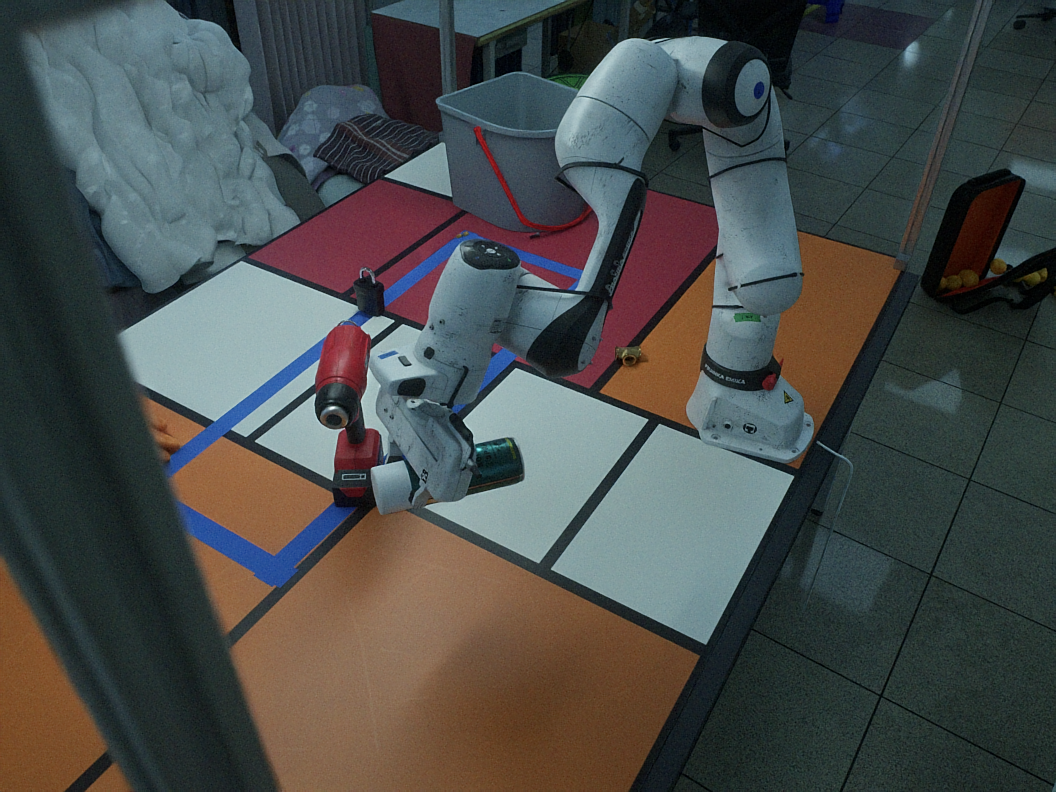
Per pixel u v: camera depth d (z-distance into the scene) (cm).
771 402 146.0
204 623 21.8
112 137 226.8
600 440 151.1
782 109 490.6
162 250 233.9
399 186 226.1
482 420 154.9
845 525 247.2
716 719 200.2
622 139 103.0
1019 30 616.1
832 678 208.8
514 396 160.2
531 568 129.2
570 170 105.1
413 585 126.5
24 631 119.3
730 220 127.5
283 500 139.2
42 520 16.5
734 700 204.1
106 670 19.6
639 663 116.8
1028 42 594.8
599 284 101.4
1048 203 405.2
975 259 352.2
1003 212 334.9
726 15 384.2
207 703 23.3
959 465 266.8
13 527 18.2
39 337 15.9
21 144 13.7
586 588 126.4
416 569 128.8
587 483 143.0
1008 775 190.0
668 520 136.9
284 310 181.1
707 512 138.3
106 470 18.0
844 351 172.2
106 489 18.5
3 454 15.4
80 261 15.4
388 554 130.9
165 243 234.7
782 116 482.6
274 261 196.3
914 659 213.0
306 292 186.5
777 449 148.4
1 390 14.9
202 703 23.6
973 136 465.2
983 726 199.1
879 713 201.6
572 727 109.5
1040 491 258.3
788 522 137.2
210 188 246.3
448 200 220.2
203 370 165.1
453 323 95.6
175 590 20.5
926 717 200.9
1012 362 308.1
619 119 102.8
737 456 148.4
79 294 15.6
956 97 174.6
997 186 313.4
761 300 126.7
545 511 138.1
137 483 18.3
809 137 460.5
